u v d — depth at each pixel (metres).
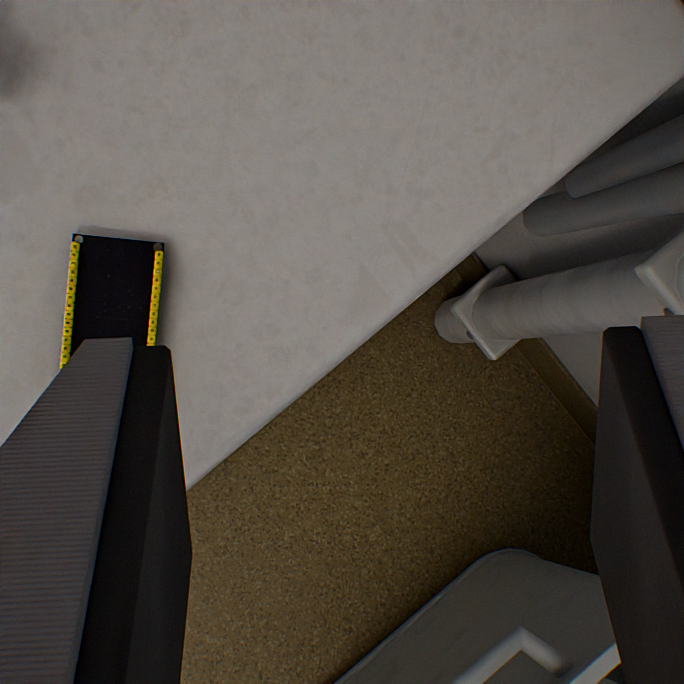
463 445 1.350
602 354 0.081
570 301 0.878
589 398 1.261
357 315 0.486
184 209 0.480
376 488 1.342
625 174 0.690
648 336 0.079
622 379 0.077
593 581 1.038
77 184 0.477
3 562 0.065
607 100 0.495
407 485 1.345
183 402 0.480
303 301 0.484
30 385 0.475
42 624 0.061
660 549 0.068
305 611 1.334
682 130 0.600
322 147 0.485
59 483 0.070
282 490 1.333
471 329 1.172
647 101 0.498
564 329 0.932
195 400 0.480
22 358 0.474
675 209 0.657
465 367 1.351
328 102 0.485
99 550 0.067
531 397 1.357
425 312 1.348
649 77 0.496
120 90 0.478
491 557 1.314
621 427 0.076
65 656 0.060
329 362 0.485
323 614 1.336
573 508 1.360
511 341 1.175
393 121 0.487
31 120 0.475
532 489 1.357
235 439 0.482
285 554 1.333
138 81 0.479
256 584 1.330
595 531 0.086
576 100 0.494
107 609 0.064
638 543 0.073
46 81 0.476
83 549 0.065
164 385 0.078
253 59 0.483
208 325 0.481
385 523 1.342
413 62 0.488
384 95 0.487
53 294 0.476
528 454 1.357
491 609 1.151
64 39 0.477
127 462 0.072
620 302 0.785
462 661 1.081
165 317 0.479
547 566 1.169
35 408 0.075
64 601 0.063
